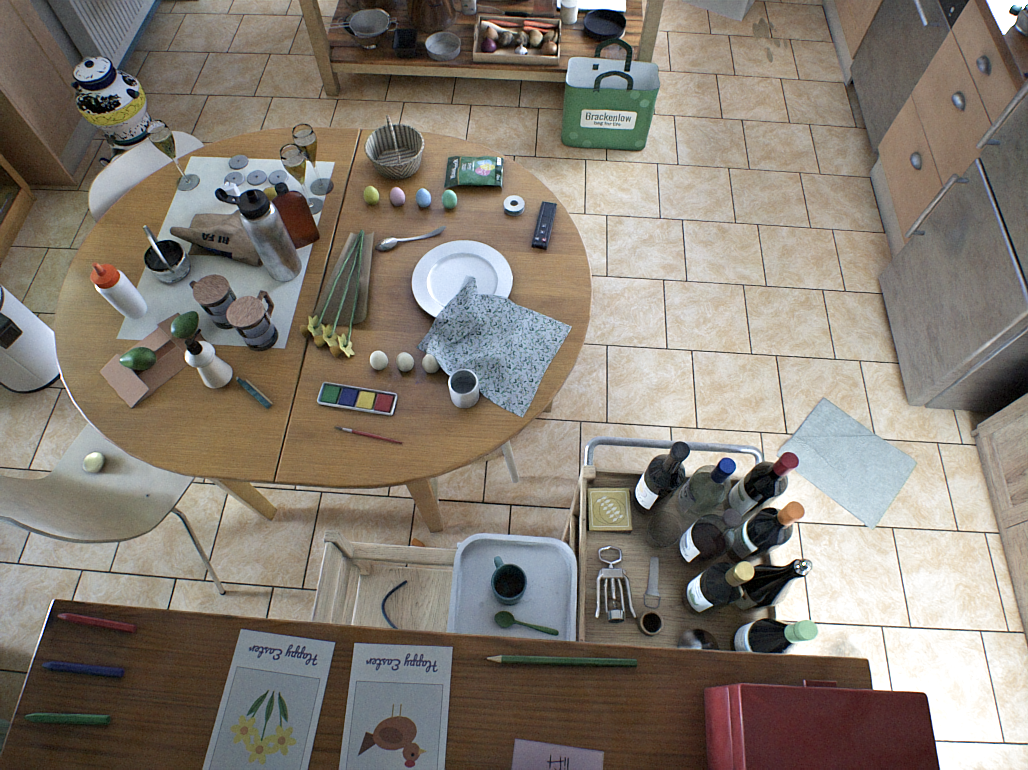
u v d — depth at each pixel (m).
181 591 2.078
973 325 2.013
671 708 0.655
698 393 2.417
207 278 1.591
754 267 2.687
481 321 1.658
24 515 1.477
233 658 0.673
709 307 2.594
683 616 1.342
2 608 2.044
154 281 1.737
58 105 2.735
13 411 2.367
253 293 1.720
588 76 2.865
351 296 1.711
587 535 1.419
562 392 2.416
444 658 0.676
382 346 1.647
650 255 2.711
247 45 3.336
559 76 2.986
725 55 3.315
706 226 2.785
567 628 1.313
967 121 2.188
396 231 1.818
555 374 1.613
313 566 2.119
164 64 3.269
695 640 1.287
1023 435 2.062
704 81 3.219
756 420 2.368
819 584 2.099
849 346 2.515
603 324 2.554
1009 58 1.963
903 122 2.599
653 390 2.422
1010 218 1.868
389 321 1.681
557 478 2.263
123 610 0.695
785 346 2.513
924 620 2.046
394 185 1.898
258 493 2.026
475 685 0.665
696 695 0.661
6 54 2.432
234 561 2.124
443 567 2.121
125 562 2.118
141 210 1.853
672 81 3.216
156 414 1.557
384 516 2.198
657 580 1.373
